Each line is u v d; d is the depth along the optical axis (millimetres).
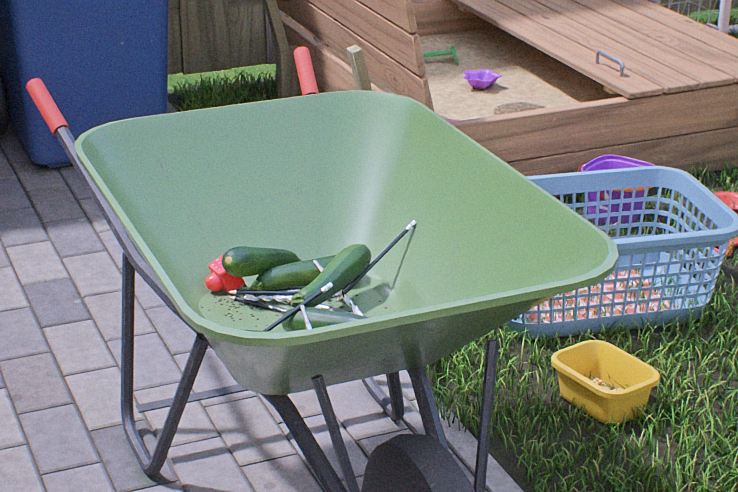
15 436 2620
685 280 3157
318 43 4070
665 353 2885
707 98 3717
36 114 3730
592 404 2660
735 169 3793
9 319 3043
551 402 2736
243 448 2585
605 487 2476
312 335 1716
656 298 2965
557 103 3946
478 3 4389
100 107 3790
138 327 3010
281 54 4140
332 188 2522
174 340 2957
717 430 2645
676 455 2568
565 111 3557
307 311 2229
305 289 2267
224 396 2752
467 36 4538
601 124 3616
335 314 2205
